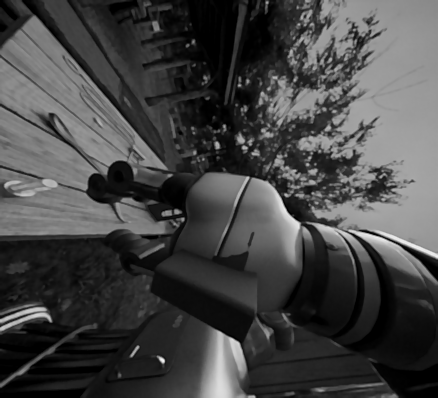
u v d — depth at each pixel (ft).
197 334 0.963
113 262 3.523
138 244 0.332
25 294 1.904
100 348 1.096
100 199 0.271
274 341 1.216
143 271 0.284
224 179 0.173
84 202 0.906
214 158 29.704
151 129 6.622
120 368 0.785
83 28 3.397
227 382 0.728
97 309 2.812
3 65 0.690
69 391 0.819
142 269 0.283
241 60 38.005
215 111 56.455
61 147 0.862
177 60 13.141
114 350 1.078
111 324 3.010
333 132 59.672
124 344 1.006
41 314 1.587
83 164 0.986
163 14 26.624
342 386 0.859
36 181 0.546
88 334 1.273
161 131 13.258
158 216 1.780
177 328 1.043
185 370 0.723
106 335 1.243
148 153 2.307
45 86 0.872
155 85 17.324
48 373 0.969
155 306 4.693
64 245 2.566
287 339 1.228
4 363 1.006
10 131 0.643
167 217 1.808
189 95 10.757
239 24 5.737
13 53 0.748
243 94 52.288
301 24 58.267
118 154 1.447
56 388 0.821
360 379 2.409
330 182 40.484
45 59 0.927
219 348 0.890
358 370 2.553
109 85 3.838
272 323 1.265
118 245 0.330
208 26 11.437
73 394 0.822
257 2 5.125
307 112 73.444
